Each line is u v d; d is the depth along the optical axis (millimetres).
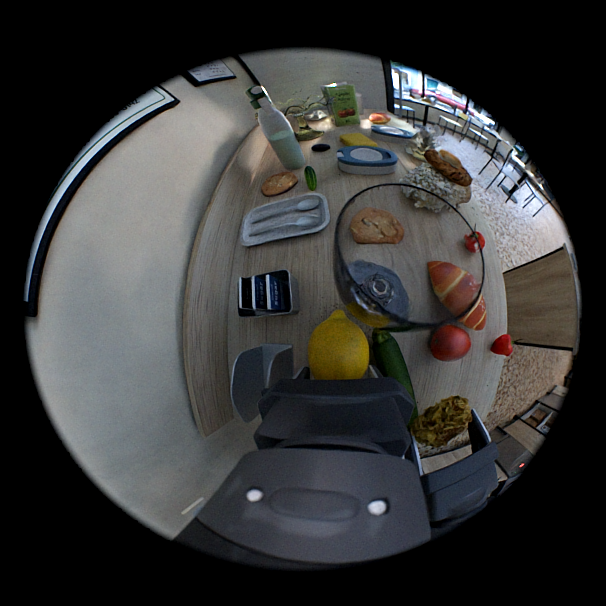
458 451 501
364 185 221
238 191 259
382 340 173
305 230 231
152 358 155
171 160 112
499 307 135
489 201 626
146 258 143
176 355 199
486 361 138
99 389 59
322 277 232
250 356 212
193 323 199
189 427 185
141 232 124
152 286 160
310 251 240
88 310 63
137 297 136
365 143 198
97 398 51
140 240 126
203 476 152
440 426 84
